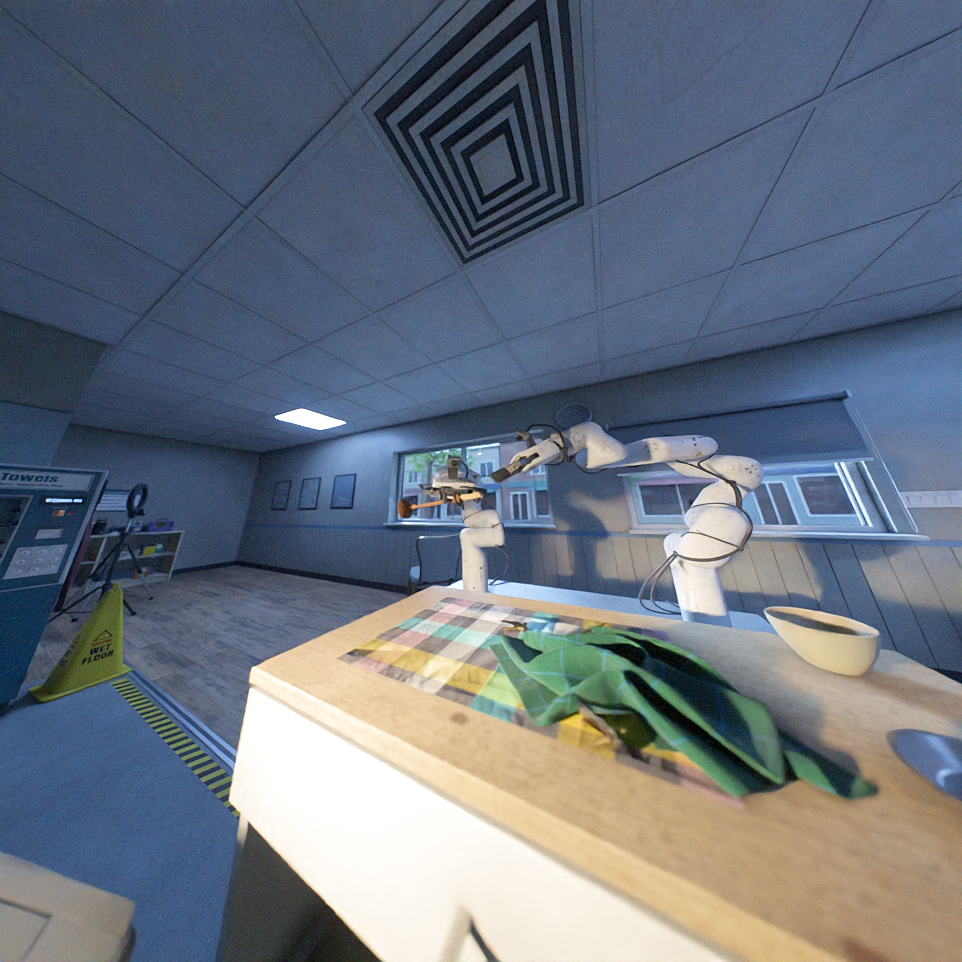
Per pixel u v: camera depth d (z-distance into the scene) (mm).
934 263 1260
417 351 1888
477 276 1290
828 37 643
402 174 891
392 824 225
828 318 1624
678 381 2114
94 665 1397
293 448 4555
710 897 144
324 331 1667
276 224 1042
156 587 3170
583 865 168
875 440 1561
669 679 294
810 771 202
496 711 277
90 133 785
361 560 3170
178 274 1249
